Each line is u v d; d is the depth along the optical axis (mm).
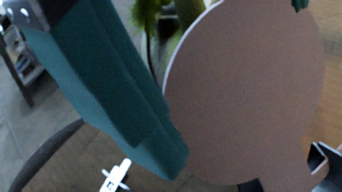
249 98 149
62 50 64
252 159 163
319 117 259
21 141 1893
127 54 82
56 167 272
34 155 759
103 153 272
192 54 123
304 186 197
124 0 3020
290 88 163
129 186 245
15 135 1962
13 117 2134
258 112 155
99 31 70
